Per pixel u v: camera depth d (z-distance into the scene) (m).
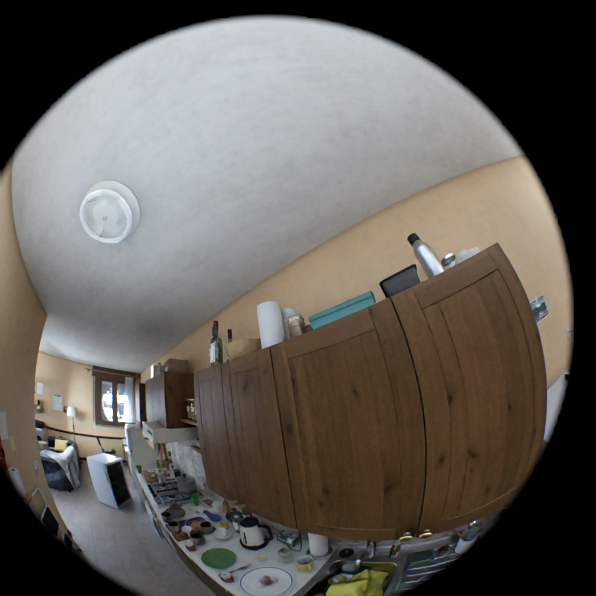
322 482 0.334
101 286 0.890
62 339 1.454
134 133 0.234
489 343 0.161
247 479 0.497
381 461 0.265
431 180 0.453
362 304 0.488
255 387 0.588
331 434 0.373
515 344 0.099
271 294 1.134
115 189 0.393
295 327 0.623
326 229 0.853
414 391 0.272
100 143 0.186
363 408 0.343
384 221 0.695
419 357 0.284
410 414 0.262
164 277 1.006
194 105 0.225
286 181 0.585
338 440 0.356
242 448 0.556
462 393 0.189
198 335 1.726
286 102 0.262
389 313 0.354
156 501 0.753
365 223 0.772
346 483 0.293
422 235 0.548
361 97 0.191
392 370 0.321
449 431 0.181
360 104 0.223
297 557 0.295
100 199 0.386
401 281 0.383
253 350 0.795
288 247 0.960
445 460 0.156
